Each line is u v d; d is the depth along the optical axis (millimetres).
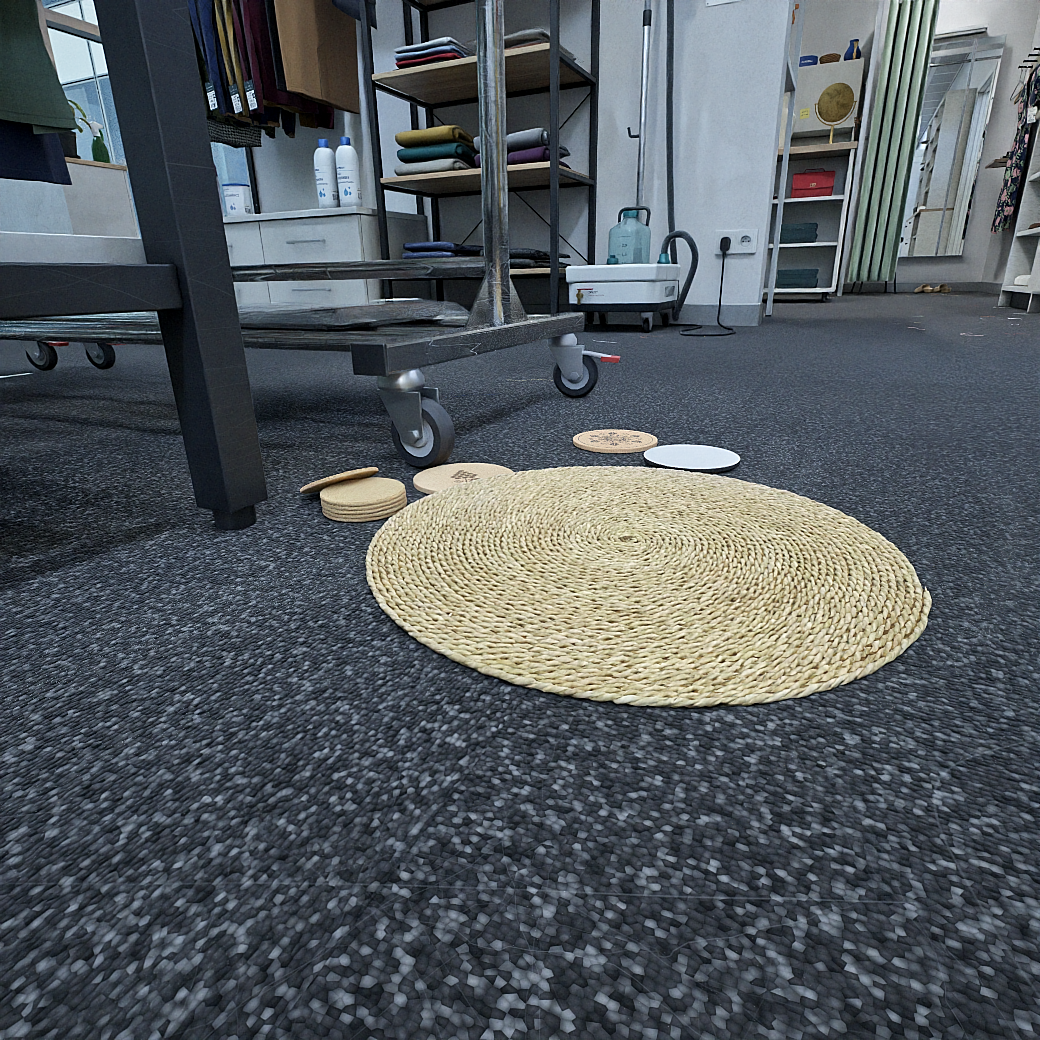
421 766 266
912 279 5992
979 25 5203
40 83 1269
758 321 2483
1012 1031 170
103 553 485
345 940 197
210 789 256
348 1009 178
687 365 1426
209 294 464
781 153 3944
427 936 197
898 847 224
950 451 711
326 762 270
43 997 182
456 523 507
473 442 792
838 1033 170
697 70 2288
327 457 738
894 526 506
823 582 408
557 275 2318
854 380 1186
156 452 776
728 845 226
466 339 737
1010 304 3402
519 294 2837
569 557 446
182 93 426
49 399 1159
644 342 1936
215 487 506
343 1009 178
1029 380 1148
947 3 5296
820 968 186
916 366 1342
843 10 5587
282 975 187
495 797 250
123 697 315
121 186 3718
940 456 692
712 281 2488
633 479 612
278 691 317
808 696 305
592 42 2374
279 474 676
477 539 475
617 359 1028
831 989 180
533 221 2707
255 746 280
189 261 447
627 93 2405
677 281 2398
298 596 413
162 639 366
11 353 1995
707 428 840
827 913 202
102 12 406
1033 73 4704
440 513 528
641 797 248
